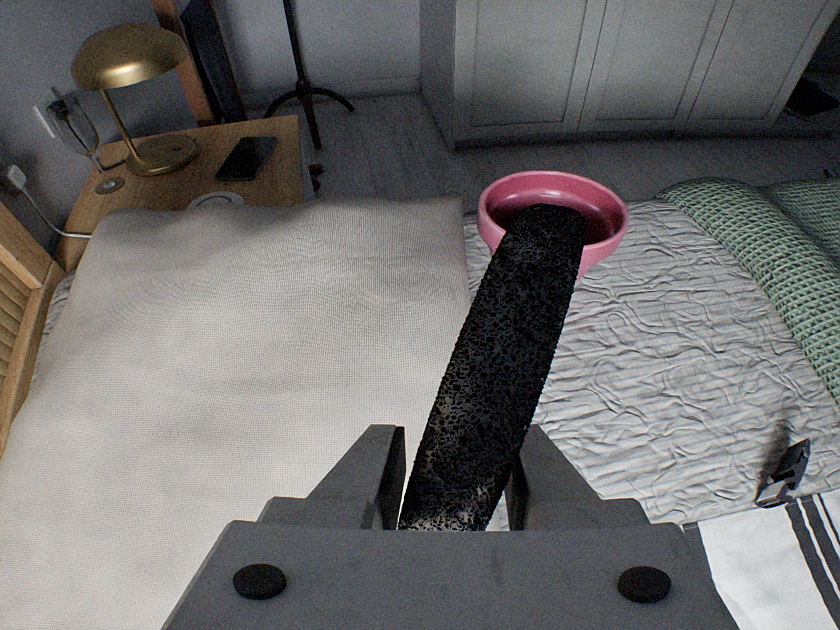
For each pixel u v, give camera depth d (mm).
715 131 1971
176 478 308
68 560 262
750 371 507
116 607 241
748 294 579
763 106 1820
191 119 1728
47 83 780
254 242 444
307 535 64
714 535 390
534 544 62
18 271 610
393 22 1879
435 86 1878
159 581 256
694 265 612
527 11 1376
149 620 236
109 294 416
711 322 553
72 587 251
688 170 1817
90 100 954
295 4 1734
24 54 704
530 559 58
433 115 2047
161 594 250
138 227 500
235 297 405
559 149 1892
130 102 1177
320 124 2030
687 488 425
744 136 2011
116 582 253
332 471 101
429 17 1693
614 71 1617
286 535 64
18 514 284
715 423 469
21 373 562
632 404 488
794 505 401
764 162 1878
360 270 437
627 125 1846
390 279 427
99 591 249
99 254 454
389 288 417
